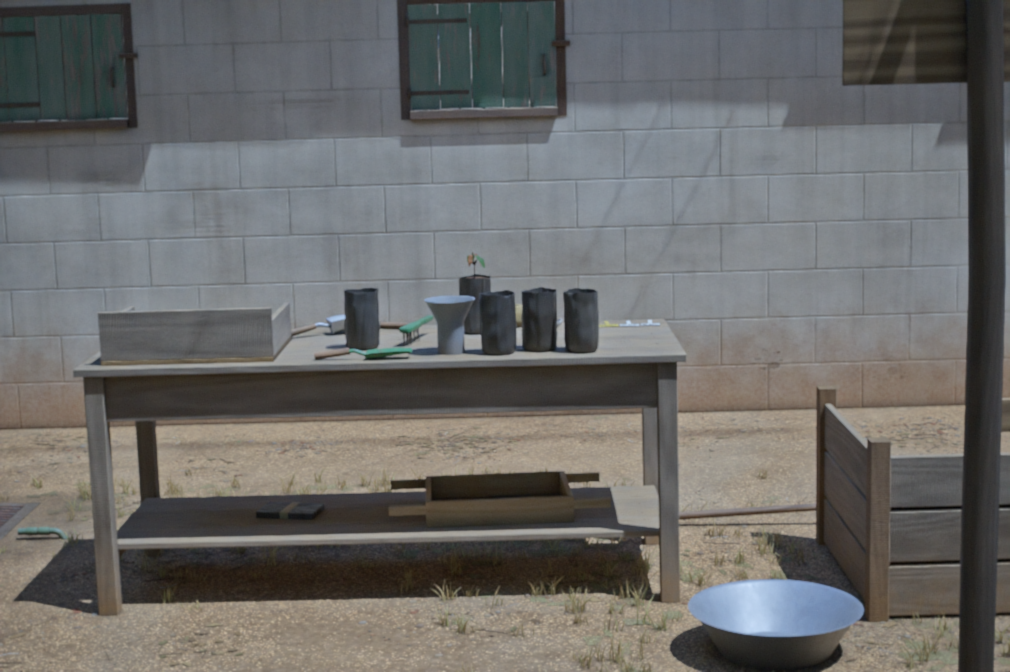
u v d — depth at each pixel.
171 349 5.003
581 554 5.624
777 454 7.000
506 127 7.677
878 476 4.786
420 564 5.565
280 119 7.674
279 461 7.118
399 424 7.809
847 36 3.616
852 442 5.130
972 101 3.589
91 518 6.261
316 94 7.654
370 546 5.794
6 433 7.835
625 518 5.270
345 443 7.434
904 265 7.780
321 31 7.606
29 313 7.829
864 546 4.986
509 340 5.003
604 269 7.787
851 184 7.717
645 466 5.671
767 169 7.706
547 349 5.044
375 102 7.660
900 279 7.791
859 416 7.708
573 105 7.660
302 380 5.001
